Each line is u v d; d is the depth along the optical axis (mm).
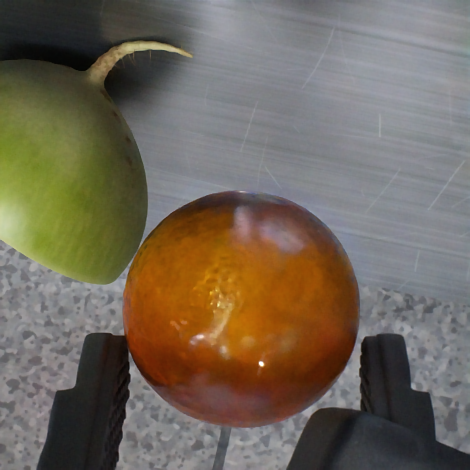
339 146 354
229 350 252
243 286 253
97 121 320
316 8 296
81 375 269
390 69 312
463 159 343
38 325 448
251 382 255
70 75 330
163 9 312
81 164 311
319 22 301
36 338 445
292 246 259
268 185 387
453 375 438
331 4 293
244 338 252
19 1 324
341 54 311
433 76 310
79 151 312
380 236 401
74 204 310
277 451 423
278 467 420
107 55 332
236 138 364
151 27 321
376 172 363
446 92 315
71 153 310
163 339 259
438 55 301
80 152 312
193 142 373
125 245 329
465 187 358
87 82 331
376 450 114
